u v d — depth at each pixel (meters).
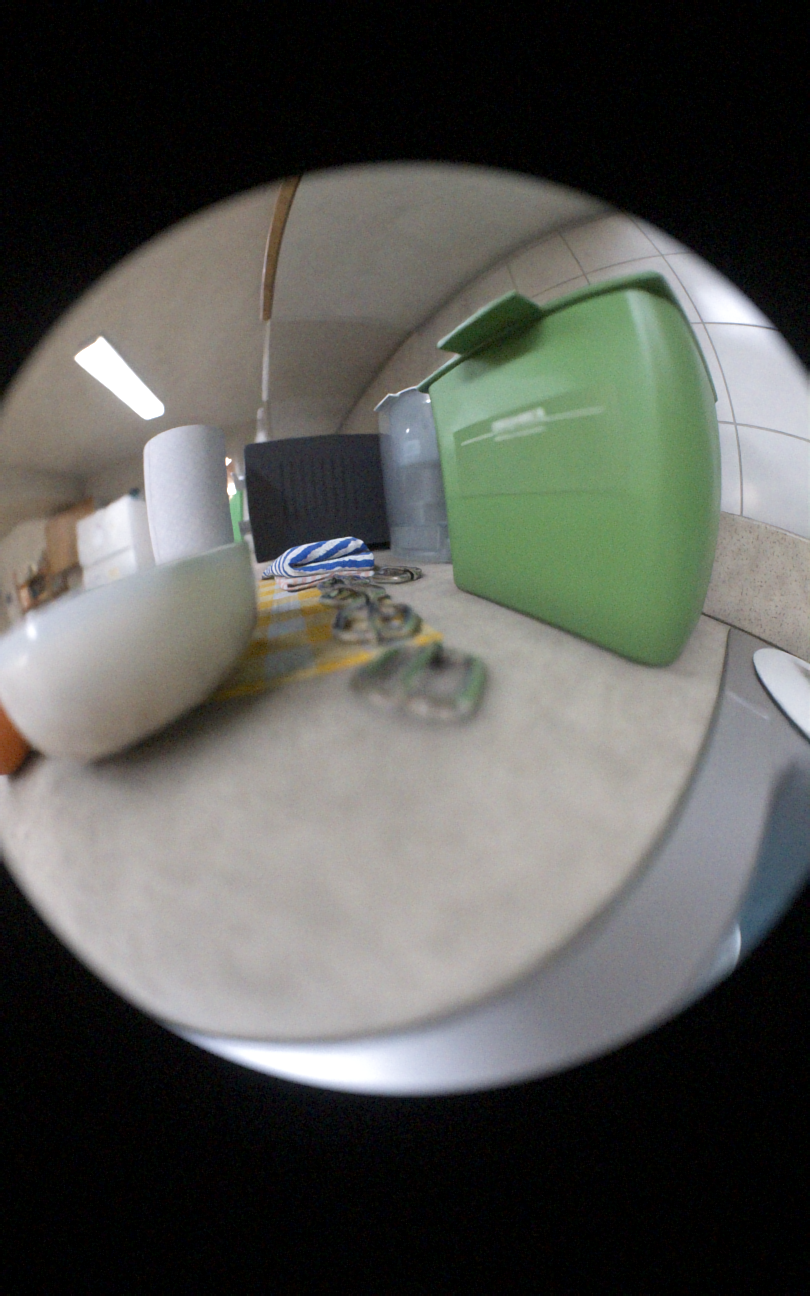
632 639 0.095
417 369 0.401
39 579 1.075
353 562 0.284
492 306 0.060
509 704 0.089
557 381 0.078
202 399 1.275
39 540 0.935
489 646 0.129
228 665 0.086
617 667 0.099
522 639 0.133
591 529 0.100
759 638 0.088
